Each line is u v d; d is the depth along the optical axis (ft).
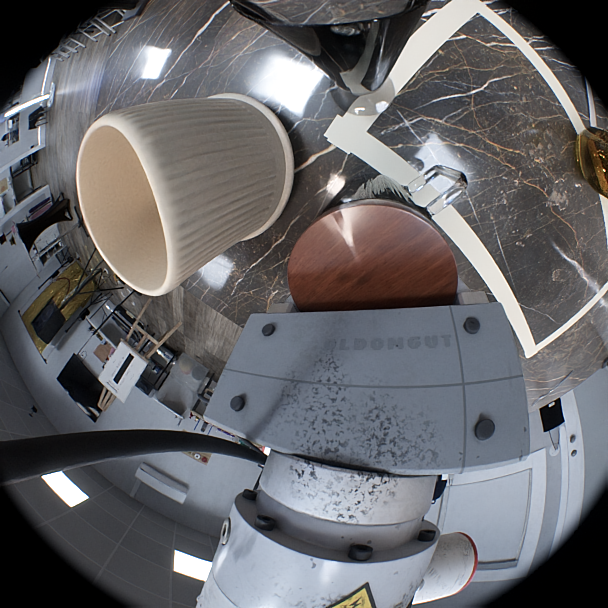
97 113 0.440
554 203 0.292
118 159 0.328
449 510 3.304
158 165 0.205
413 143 0.432
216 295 1.158
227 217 0.387
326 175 0.584
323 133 0.493
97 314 9.420
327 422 0.178
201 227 0.331
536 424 2.698
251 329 0.315
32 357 4.566
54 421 4.041
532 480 1.529
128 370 5.645
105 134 0.203
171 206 0.247
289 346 0.264
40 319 3.344
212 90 0.429
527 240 0.437
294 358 0.248
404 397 0.167
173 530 4.077
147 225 0.540
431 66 0.237
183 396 10.210
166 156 0.210
